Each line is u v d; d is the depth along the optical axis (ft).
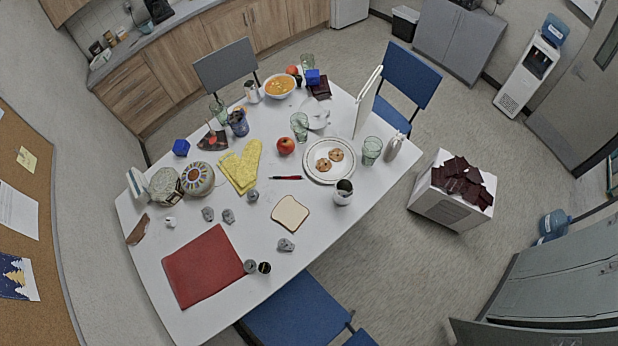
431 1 5.513
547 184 4.783
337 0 7.180
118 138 4.535
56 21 2.343
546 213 4.379
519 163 5.226
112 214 2.688
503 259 4.079
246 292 2.218
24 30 1.181
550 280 2.168
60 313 0.815
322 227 2.520
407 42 7.999
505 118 6.045
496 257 4.139
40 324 0.537
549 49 3.344
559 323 1.345
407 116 6.193
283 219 2.547
